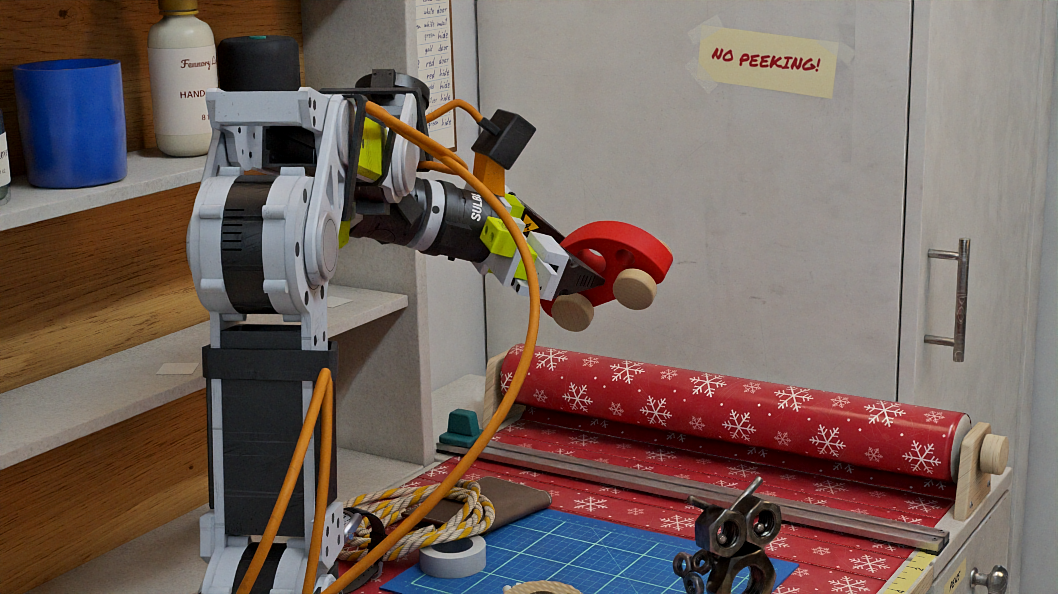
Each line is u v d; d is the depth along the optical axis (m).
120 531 1.438
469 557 1.350
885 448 1.485
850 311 1.683
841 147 1.644
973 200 1.800
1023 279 2.056
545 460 1.596
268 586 0.917
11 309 1.298
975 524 1.476
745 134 1.700
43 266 1.322
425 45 1.756
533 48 1.818
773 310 1.732
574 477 1.581
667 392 1.608
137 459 1.446
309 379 0.923
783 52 1.652
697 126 1.728
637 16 1.736
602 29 1.764
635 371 1.639
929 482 1.522
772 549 1.400
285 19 1.551
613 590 1.321
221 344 0.932
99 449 1.403
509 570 1.364
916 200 1.616
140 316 1.427
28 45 1.280
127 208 1.398
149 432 1.455
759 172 1.701
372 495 1.527
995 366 1.982
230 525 0.943
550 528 1.451
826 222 1.673
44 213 1.164
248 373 0.928
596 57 1.776
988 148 1.830
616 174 1.798
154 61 1.330
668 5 1.713
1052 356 2.142
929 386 1.714
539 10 1.802
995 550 1.559
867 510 1.481
